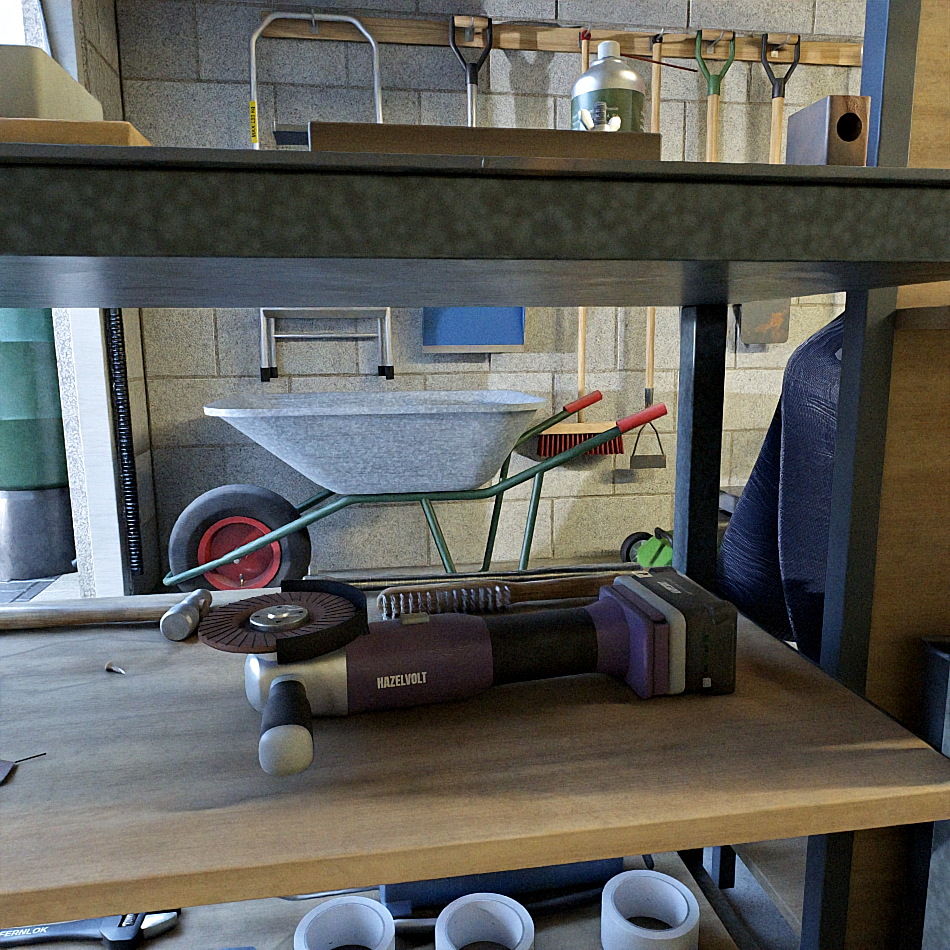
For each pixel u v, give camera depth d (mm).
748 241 388
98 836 427
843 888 742
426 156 348
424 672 555
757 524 864
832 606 707
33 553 2560
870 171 382
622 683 612
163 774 488
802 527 842
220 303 727
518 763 497
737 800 454
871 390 660
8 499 2545
